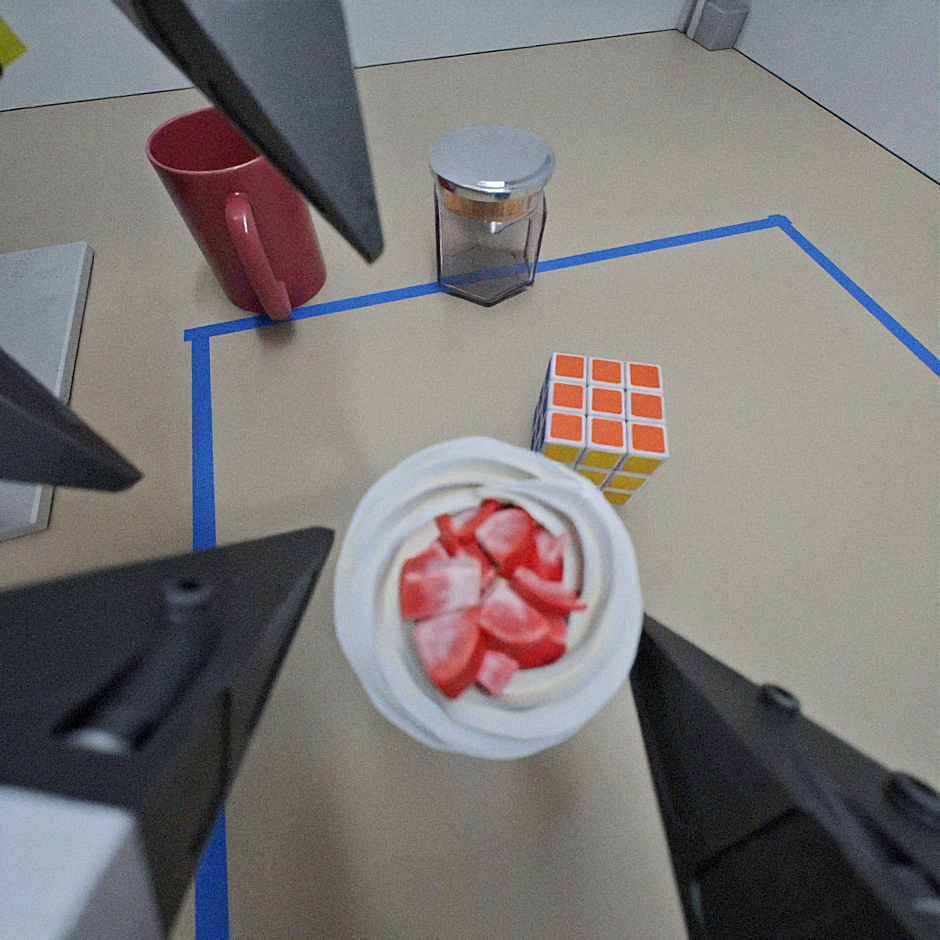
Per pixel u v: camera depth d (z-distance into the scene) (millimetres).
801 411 274
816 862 50
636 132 447
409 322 312
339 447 261
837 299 325
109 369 290
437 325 311
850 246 356
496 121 457
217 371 290
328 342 303
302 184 86
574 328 310
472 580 80
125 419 271
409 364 293
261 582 66
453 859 169
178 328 309
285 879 166
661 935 159
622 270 341
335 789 180
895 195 392
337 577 89
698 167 414
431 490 85
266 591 64
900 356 297
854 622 212
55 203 384
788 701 72
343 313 317
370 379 287
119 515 239
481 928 160
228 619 55
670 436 265
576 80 506
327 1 70
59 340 289
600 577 79
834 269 341
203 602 54
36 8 415
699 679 76
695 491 247
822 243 358
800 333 308
